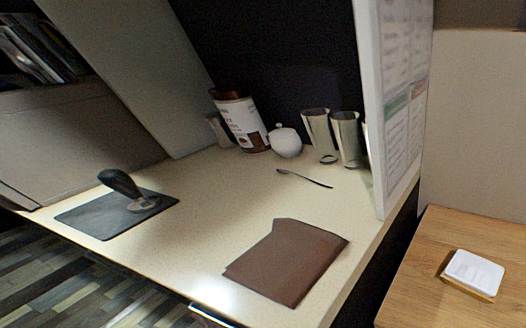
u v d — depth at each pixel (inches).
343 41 18.02
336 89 21.16
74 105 18.60
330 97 21.99
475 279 18.26
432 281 19.15
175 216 17.77
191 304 15.86
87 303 55.59
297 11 17.69
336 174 22.44
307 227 15.68
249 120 23.35
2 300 56.29
